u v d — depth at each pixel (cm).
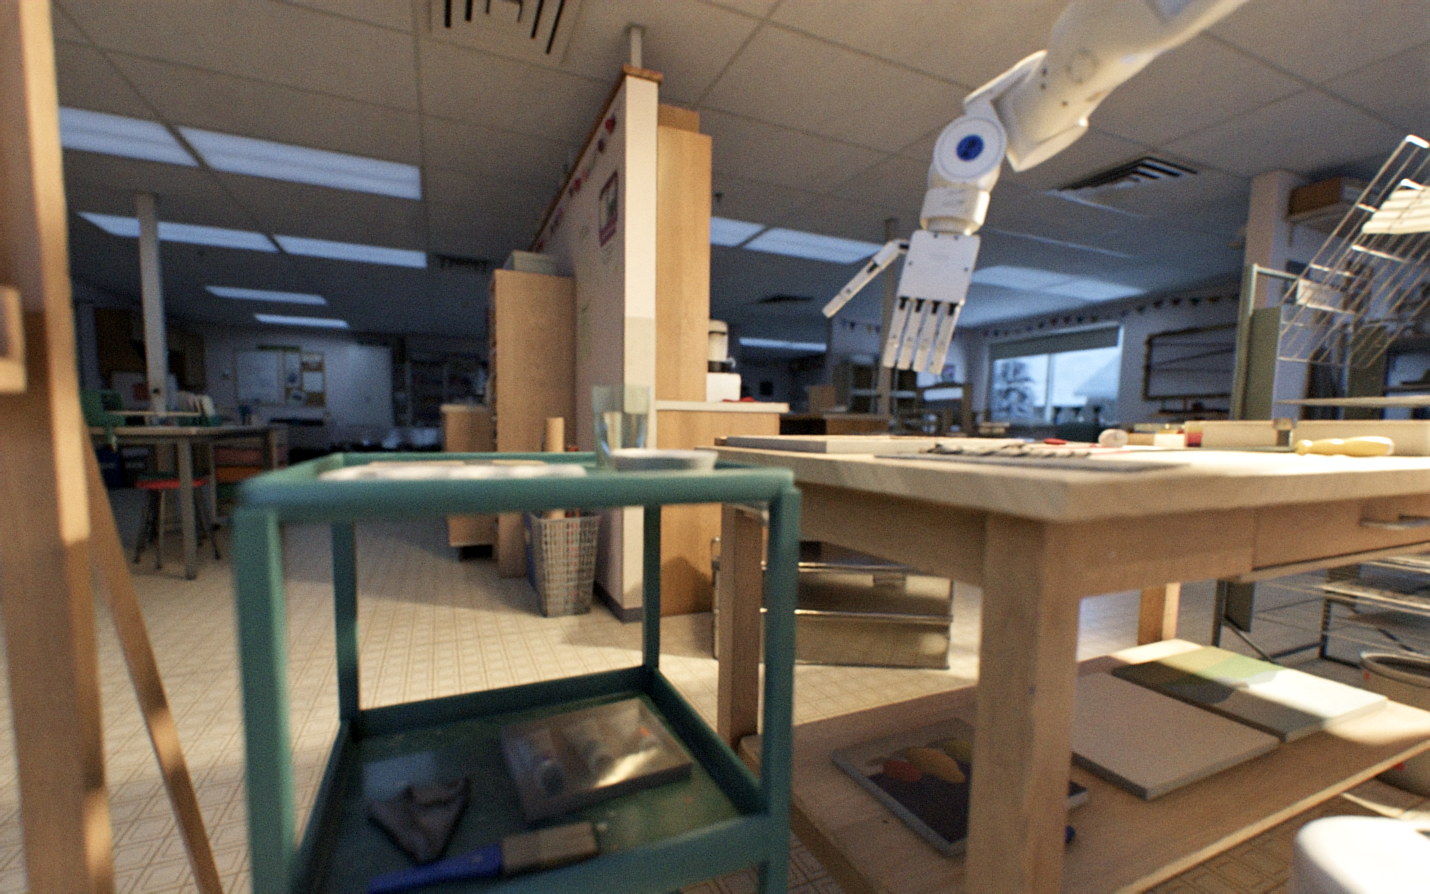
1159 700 117.1
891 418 422.5
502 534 288.4
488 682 173.5
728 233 446.8
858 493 74.0
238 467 412.7
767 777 55.0
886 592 185.2
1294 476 57.6
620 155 218.3
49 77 43.6
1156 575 58.4
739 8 206.0
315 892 49.5
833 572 184.4
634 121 211.6
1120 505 47.0
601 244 245.2
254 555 36.8
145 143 312.3
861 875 75.2
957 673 183.8
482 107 272.4
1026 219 408.9
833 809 85.4
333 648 198.3
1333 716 111.3
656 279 219.9
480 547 363.1
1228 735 103.9
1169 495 49.5
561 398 294.2
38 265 42.7
